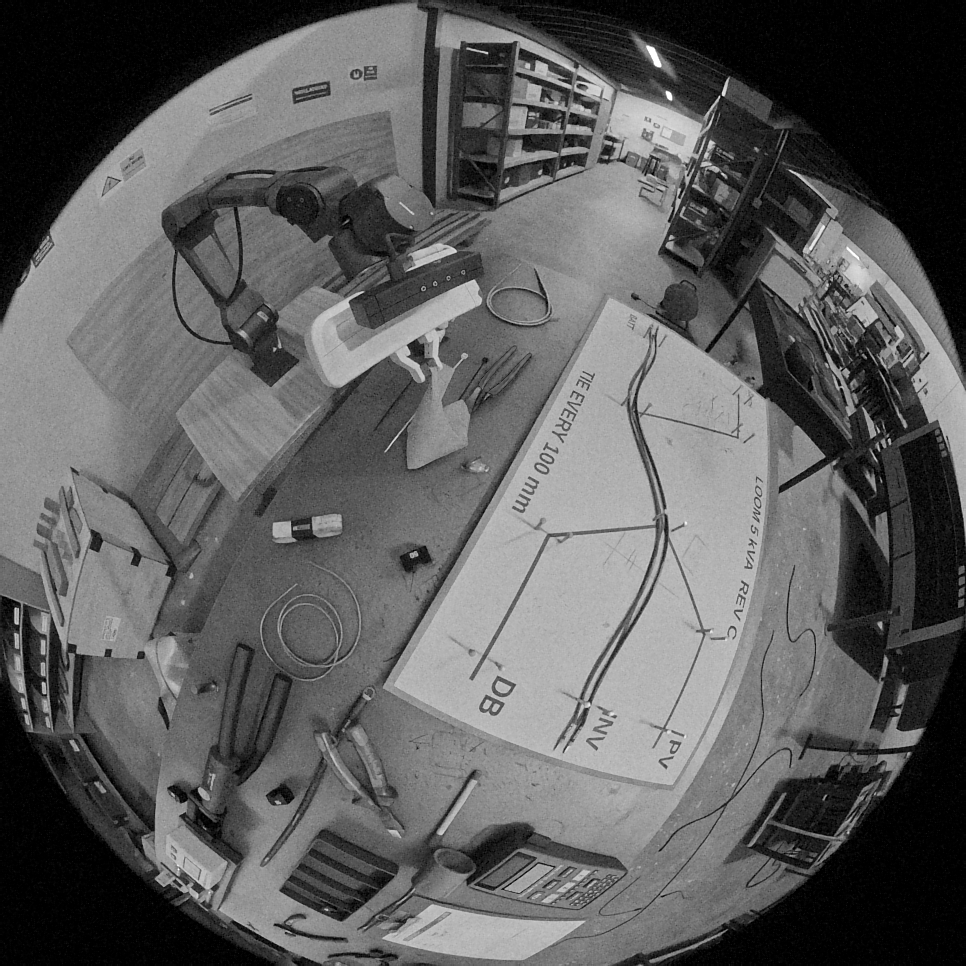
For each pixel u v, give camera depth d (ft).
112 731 2.332
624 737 1.057
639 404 1.589
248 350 1.515
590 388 1.595
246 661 1.034
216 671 1.076
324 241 5.368
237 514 4.277
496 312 1.803
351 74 1.753
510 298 1.879
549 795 1.004
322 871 0.716
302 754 1.001
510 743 1.051
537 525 1.294
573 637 1.203
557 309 1.873
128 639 2.758
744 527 1.398
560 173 9.680
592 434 1.502
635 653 1.184
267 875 0.610
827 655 3.781
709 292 7.310
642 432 1.513
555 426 1.502
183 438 4.202
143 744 2.537
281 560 1.283
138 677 3.074
